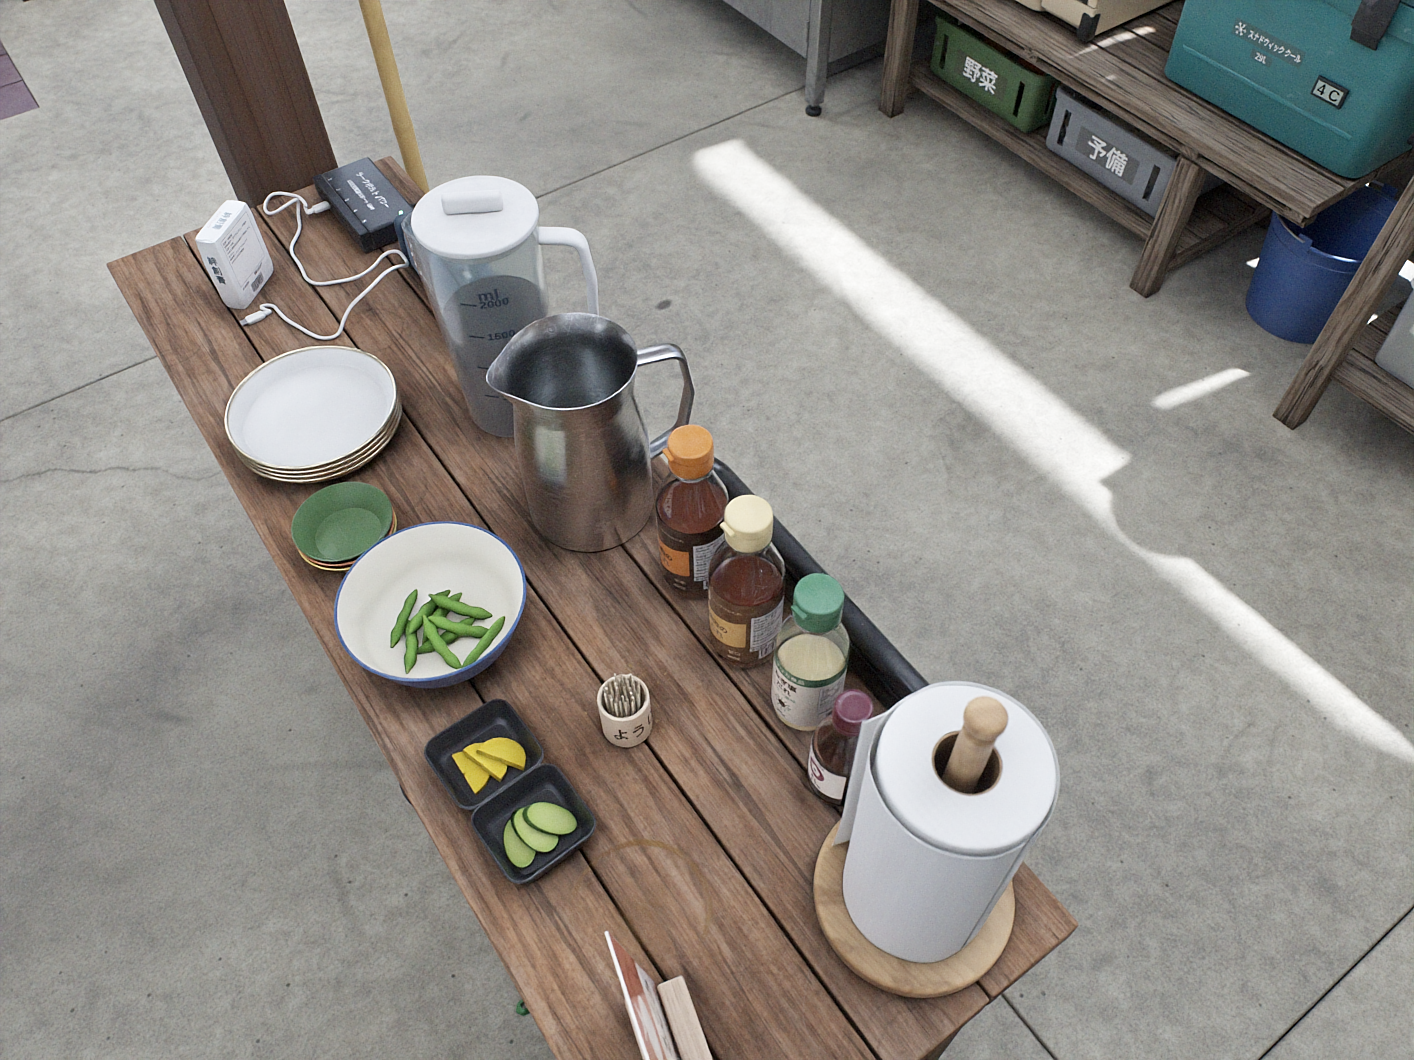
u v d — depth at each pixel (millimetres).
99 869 1635
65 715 1791
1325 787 1700
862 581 1940
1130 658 1841
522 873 836
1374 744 1743
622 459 941
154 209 2601
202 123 2816
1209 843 1647
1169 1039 1483
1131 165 2372
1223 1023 1495
